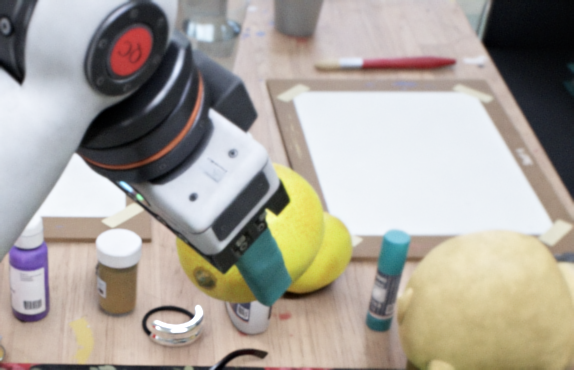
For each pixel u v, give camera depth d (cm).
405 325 83.6
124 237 94.3
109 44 36.9
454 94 130.5
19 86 38.2
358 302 99.7
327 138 121.7
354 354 94.1
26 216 40.8
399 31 145.6
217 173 45.1
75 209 109.5
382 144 120.9
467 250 79.7
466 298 79.4
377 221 109.0
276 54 139.4
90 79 37.5
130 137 42.2
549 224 109.2
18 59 38.0
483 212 110.7
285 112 126.2
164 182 45.8
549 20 183.7
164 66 41.7
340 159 118.2
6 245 41.3
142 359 93.0
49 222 107.7
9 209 39.7
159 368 92.0
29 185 39.5
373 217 109.5
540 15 183.1
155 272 102.7
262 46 141.2
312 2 140.1
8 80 38.4
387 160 118.2
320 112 126.3
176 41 42.1
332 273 97.3
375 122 124.8
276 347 94.6
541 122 166.7
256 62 137.5
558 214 110.7
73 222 107.8
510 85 176.1
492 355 82.4
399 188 113.9
